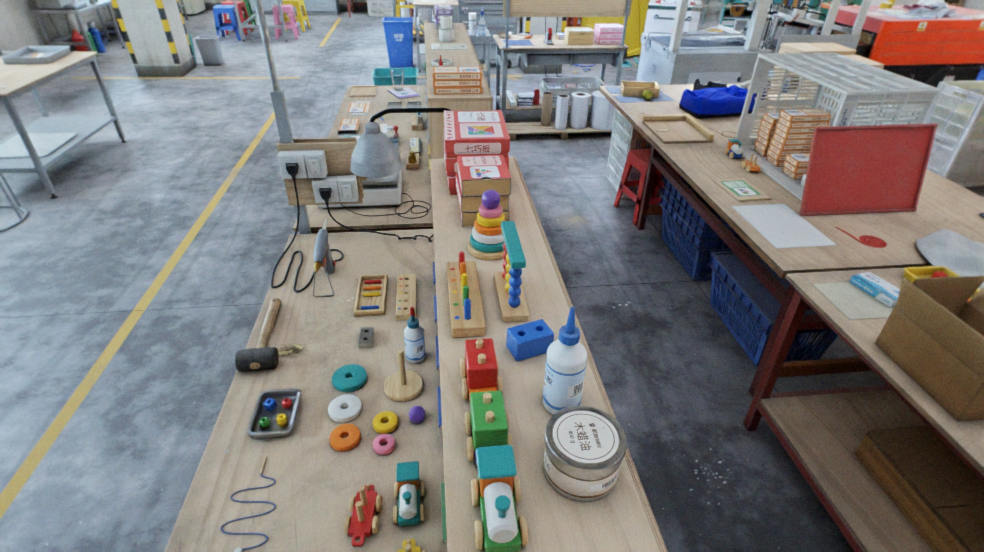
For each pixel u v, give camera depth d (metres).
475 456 0.744
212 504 1.139
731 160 2.837
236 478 1.190
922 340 1.489
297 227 1.963
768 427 2.342
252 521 1.109
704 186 2.565
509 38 5.356
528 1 4.834
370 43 8.591
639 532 0.677
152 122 5.361
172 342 2.720
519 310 1.018
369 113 3.273
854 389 2.288
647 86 3.867
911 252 2.096
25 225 3.651
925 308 1.456
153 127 5.246
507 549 0.638
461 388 0.847
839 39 5.028
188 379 2.513
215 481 1.184
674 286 3.203
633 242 3.618
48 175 4.301
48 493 2.030
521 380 0.889
